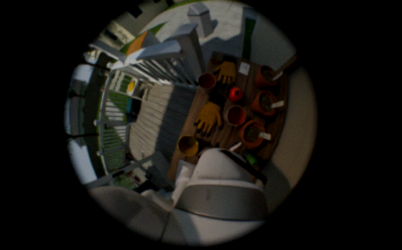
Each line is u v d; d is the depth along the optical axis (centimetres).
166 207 14.1
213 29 111.2
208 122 34.6
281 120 18.0
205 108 35.1
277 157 17.3
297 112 12.4
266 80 20.9
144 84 166.5
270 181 14.5
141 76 128.5
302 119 9.7
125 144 179.0
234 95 27.4
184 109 130.5
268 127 25.6
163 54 38.6
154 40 96.2
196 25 19.6
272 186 12.2
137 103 158.2
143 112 163.2
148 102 158.3
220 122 33.1
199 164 7.0
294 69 10.0
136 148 174.9
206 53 118.7
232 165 5.7
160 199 16.2
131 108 144.9
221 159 6.5
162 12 210.4
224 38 105.2
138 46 74.4
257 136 22.7
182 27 19.1
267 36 26.7
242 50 95.9
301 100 10.3
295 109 13.5
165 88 144.0
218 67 33.0
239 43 96.0
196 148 34.2
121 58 51.7
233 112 32.6
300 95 10.6
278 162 15.7
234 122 32.3
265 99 21.7
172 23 155.7
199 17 65.0
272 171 16.4
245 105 30.8
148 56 42.7
